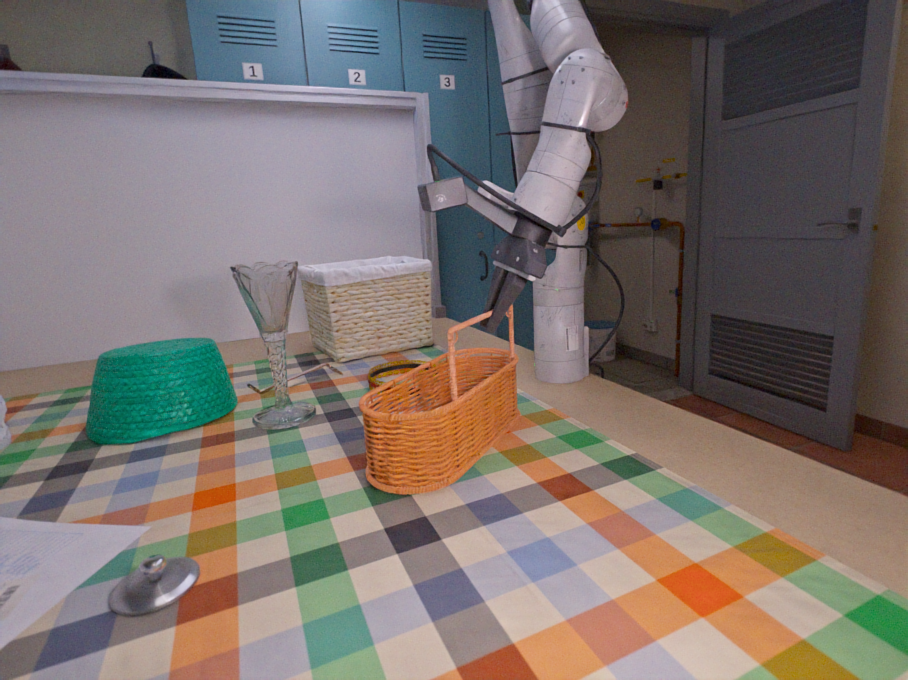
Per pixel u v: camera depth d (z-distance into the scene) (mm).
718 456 613
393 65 1587
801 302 2361
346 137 1456
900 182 2174
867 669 324
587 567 432
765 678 322
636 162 3594
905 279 2203
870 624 358
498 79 1729
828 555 432
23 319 1219
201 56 1387
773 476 561
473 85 1699
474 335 1325
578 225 857
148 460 686
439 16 1617
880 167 2005
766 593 392
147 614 406
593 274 4212
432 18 1609
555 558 446
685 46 3090
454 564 445
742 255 2625
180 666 355
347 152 1464
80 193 1223
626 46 3539
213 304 1385
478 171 1758
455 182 579
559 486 563
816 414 2356
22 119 1157
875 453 2240
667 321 3517
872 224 2048
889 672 322
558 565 436
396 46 1581
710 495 530
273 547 483
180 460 681
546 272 877
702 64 2749
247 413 844
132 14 1708
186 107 1283
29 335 1229
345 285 1084
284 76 1474
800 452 2290
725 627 363
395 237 1565
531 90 780
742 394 2731
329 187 1460
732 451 623
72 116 1193
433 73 1640
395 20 1567
